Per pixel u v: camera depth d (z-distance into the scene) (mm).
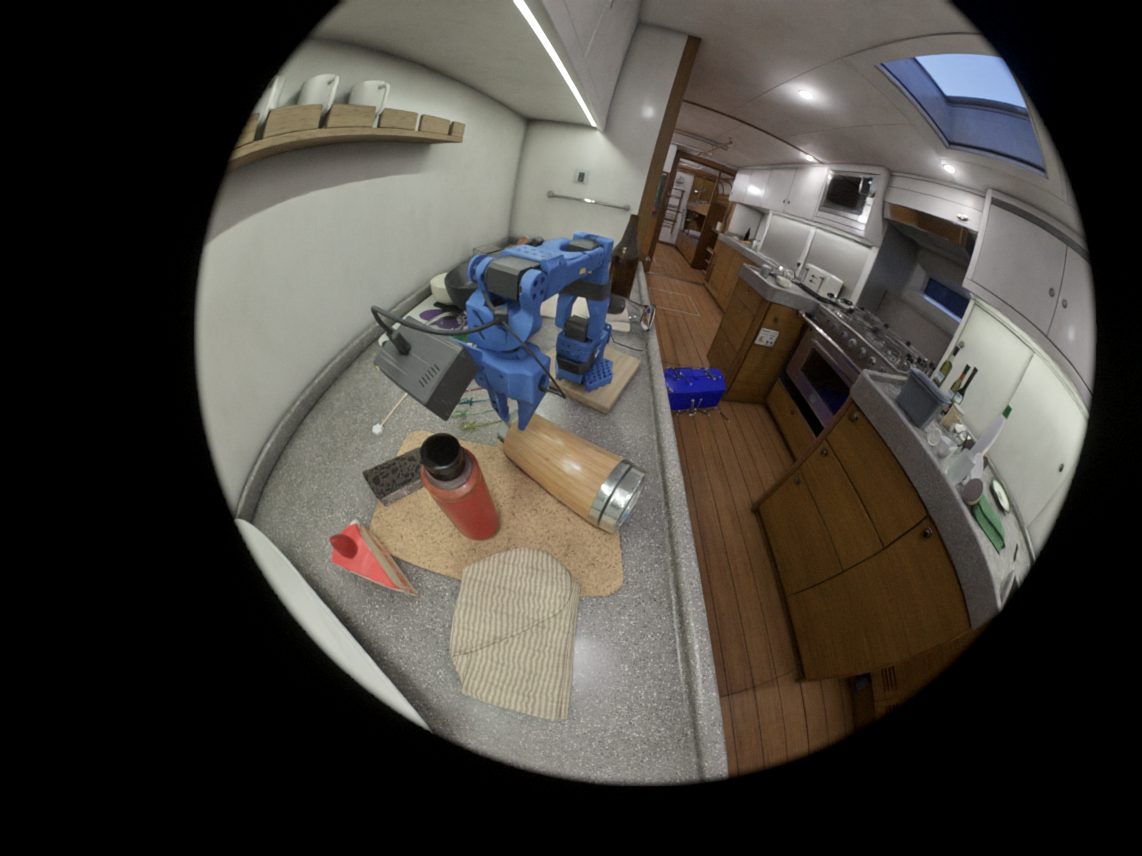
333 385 260
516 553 205
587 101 530
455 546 188
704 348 2686
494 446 322
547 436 282
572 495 243
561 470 254
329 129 98
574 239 321
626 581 217
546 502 277
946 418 637
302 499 97
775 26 460
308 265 184
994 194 384
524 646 115
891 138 783
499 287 183
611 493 238
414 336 144
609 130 930
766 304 1637
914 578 284
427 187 460
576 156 976
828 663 303
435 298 543
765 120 1456
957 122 359
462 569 169
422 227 496
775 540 966
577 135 929
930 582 221
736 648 559
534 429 287
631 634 162
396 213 384
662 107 888
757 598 781
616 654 138
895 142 790
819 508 810
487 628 116
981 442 378
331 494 139
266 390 102
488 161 708
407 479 210
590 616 173
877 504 568
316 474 140
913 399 650
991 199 414
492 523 204
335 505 133
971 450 413
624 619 177
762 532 1111
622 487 243
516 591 164
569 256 247
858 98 653
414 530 177
